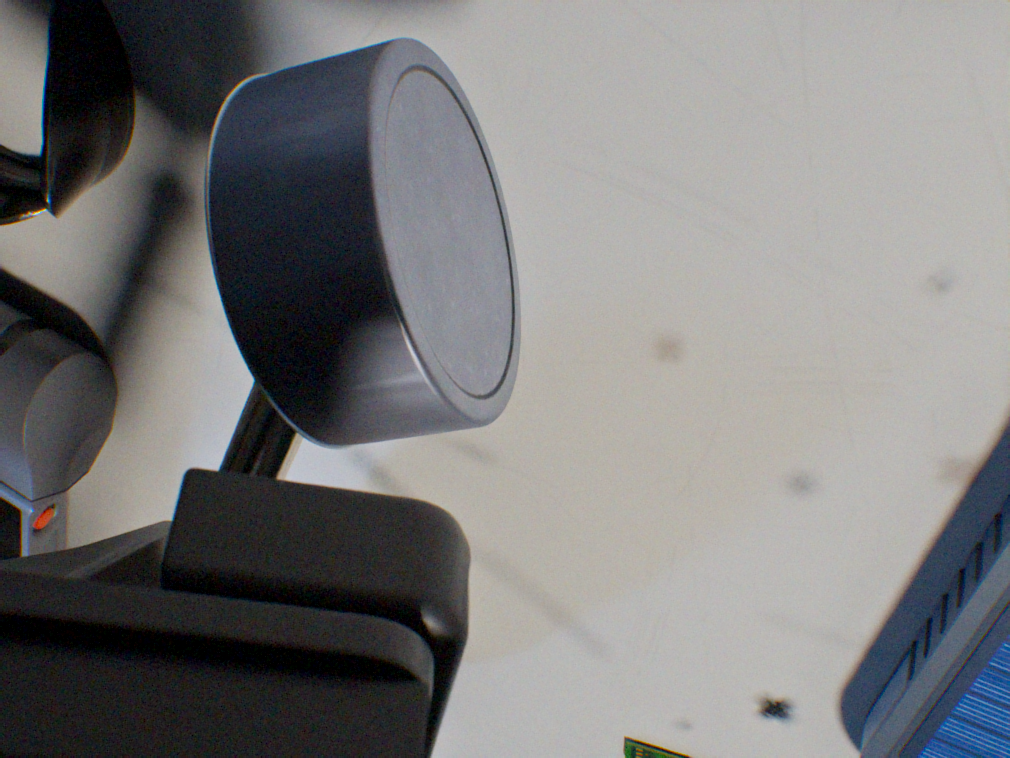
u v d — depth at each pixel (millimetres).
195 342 291
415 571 69
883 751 255
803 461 235
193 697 59
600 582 283
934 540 233
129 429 326
